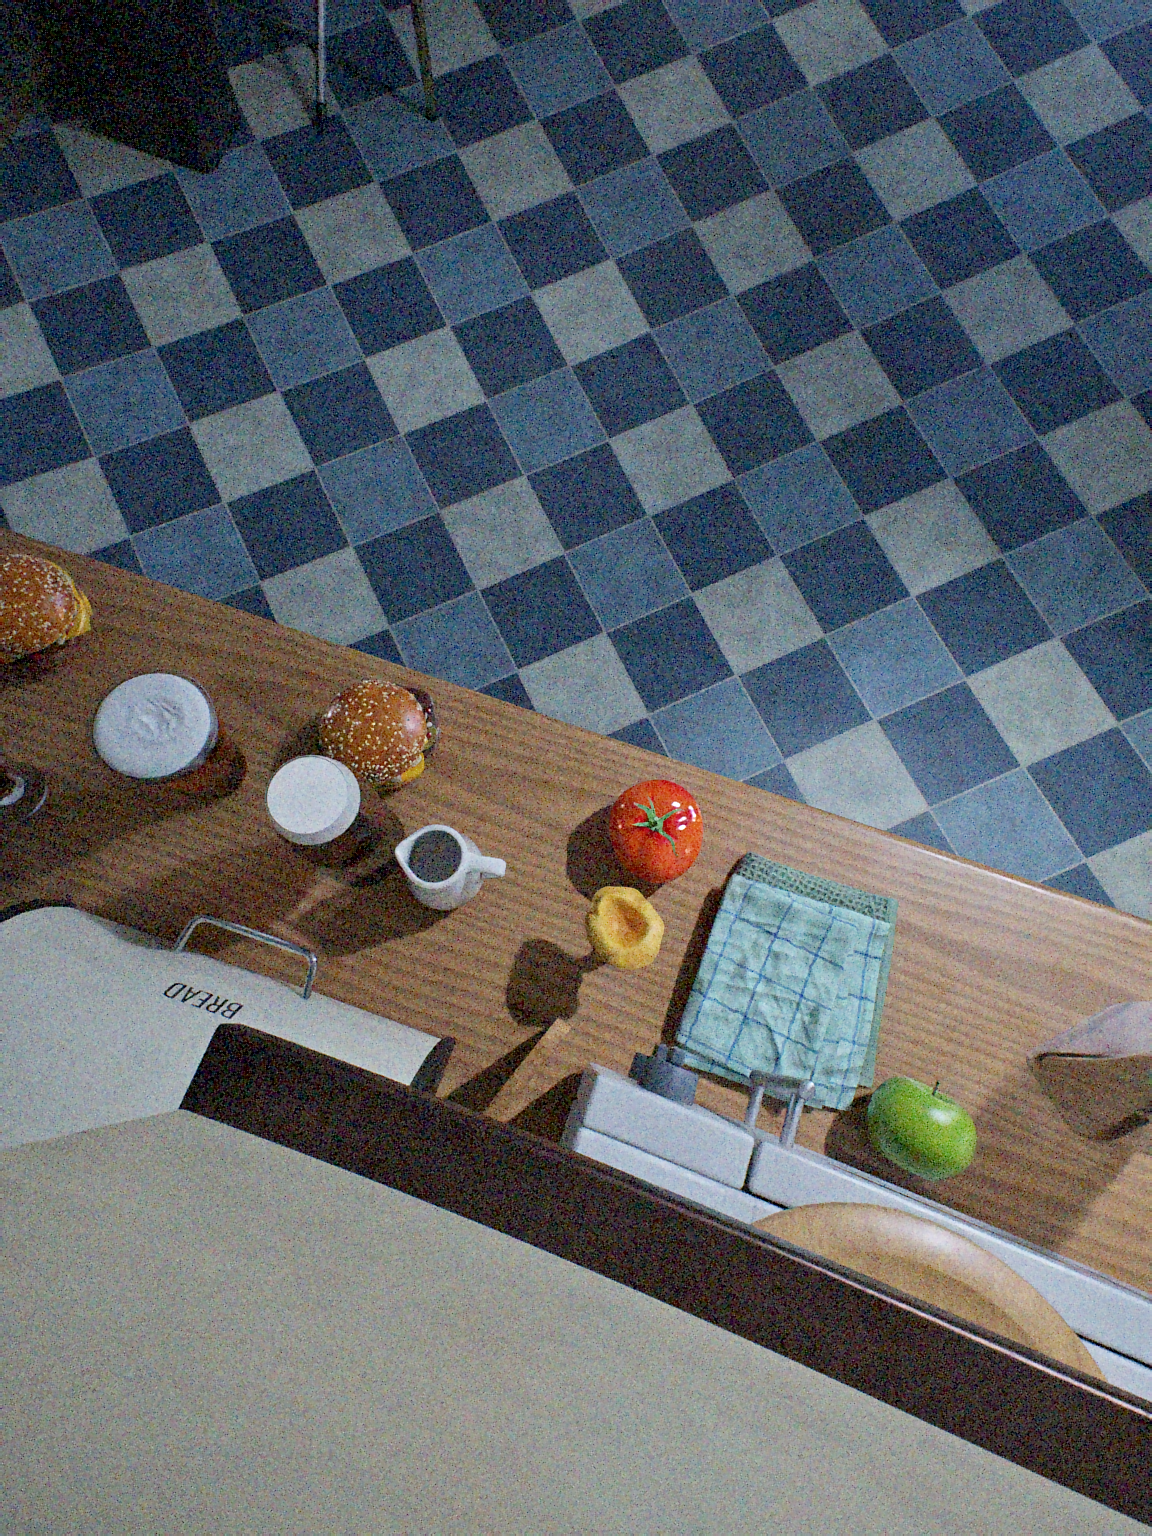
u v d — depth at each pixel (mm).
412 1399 161
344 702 874
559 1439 168
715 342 2129
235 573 1982
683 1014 842
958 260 2177
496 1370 186
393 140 2268
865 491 2031
